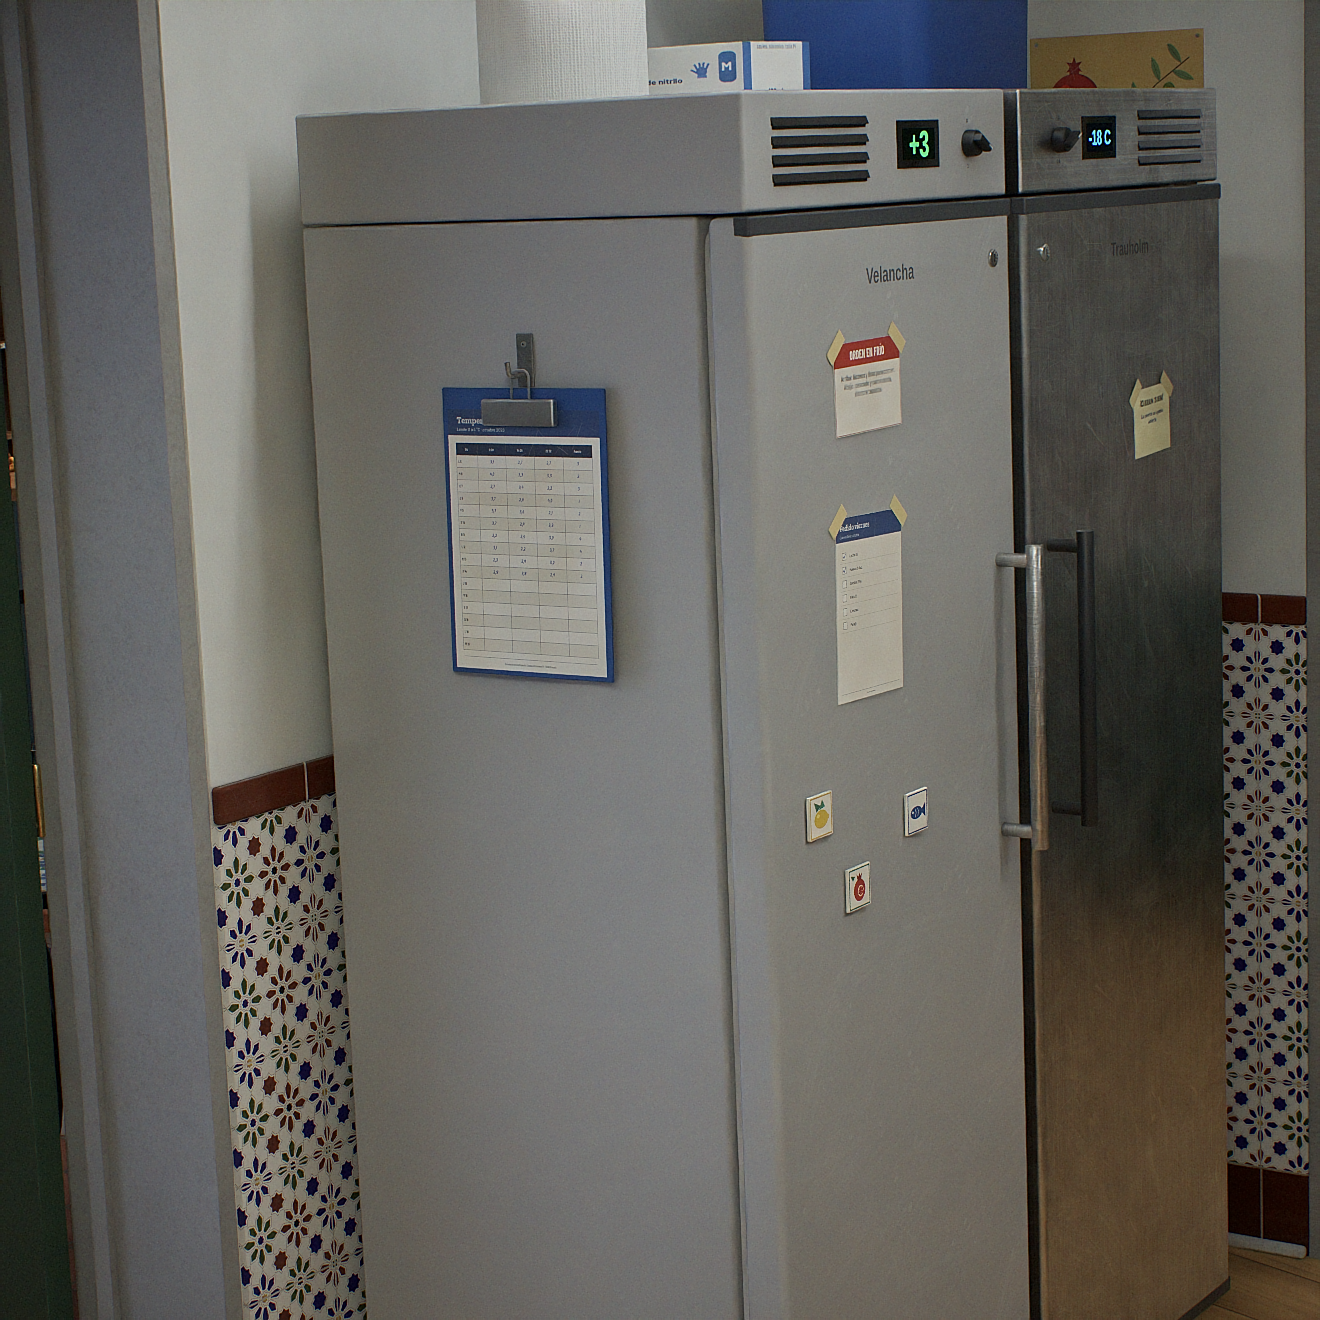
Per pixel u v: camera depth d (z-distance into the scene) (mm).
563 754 3392
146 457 3446
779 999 3290
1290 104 4532
